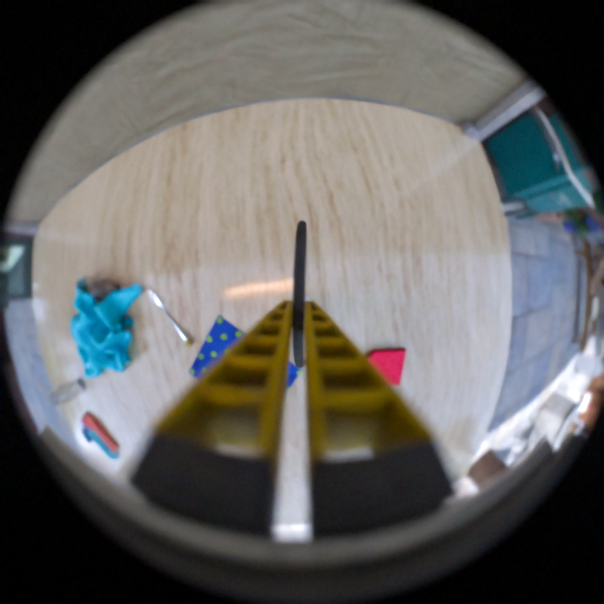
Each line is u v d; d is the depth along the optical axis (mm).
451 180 349
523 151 492
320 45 167
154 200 330
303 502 396
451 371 378
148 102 201
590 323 946
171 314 349
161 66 127
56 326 331
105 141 233
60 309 330
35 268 305
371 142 338
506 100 150
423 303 364
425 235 355
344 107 329
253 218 343
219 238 343
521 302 1148
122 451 370
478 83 156
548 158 337
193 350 355
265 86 272
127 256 336
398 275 359
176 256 342
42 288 316
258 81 253
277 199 342
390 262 356
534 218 1105
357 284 357
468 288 366
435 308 366
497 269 367
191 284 346
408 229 353
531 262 1130
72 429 360
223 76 216
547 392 1300
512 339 1171
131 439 367
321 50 180
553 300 1182
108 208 322
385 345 367
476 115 271
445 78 190
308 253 351
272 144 333
